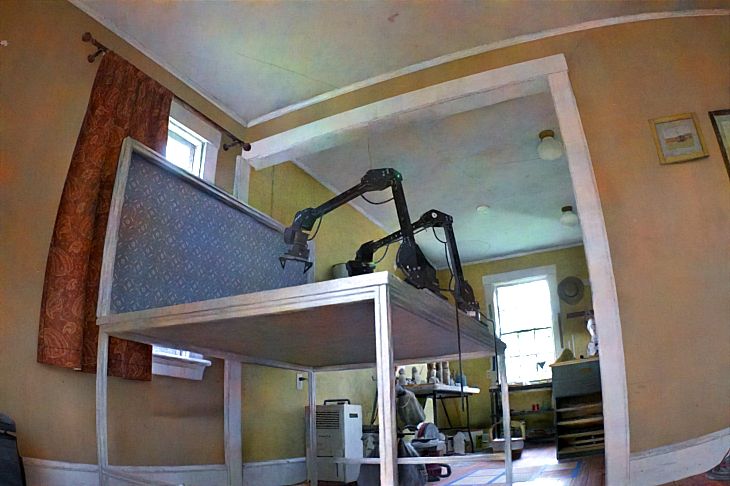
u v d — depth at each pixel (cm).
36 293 181.4
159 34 254.0
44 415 170.5
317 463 315.5
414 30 269.0
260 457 299.5
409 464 292.5
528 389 599.1
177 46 266.5
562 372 379.2
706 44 216.0
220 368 285.0
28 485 146.6
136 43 253.7
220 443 270.4
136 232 212.0
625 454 187.1
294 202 393.8
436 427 405.6
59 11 198.1
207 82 303.0
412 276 178.4
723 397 173.1
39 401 170.1
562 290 611.0
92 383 200.9
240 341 216.8
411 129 370.3
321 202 433.8
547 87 266.1
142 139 241.6
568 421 368.6
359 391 436.3
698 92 214.2
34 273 182.0
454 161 418.8
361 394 438.6
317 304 139.9
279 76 304.0
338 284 137.6
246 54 281.1
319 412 326.0
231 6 241.6
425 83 291.6
